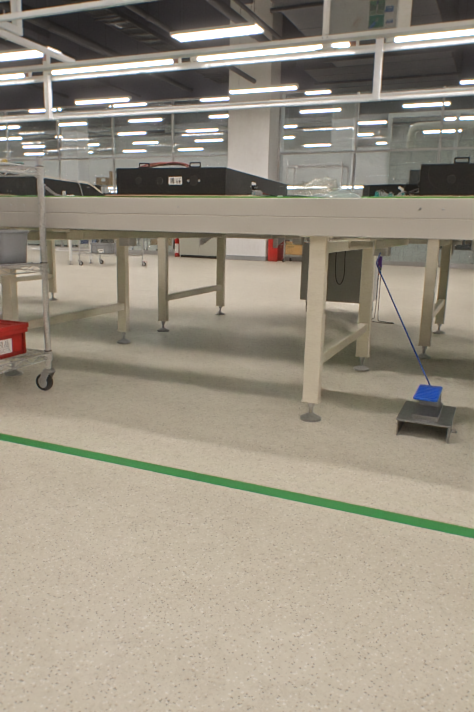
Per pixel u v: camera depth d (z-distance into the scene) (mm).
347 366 3087
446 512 1511
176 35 7903
